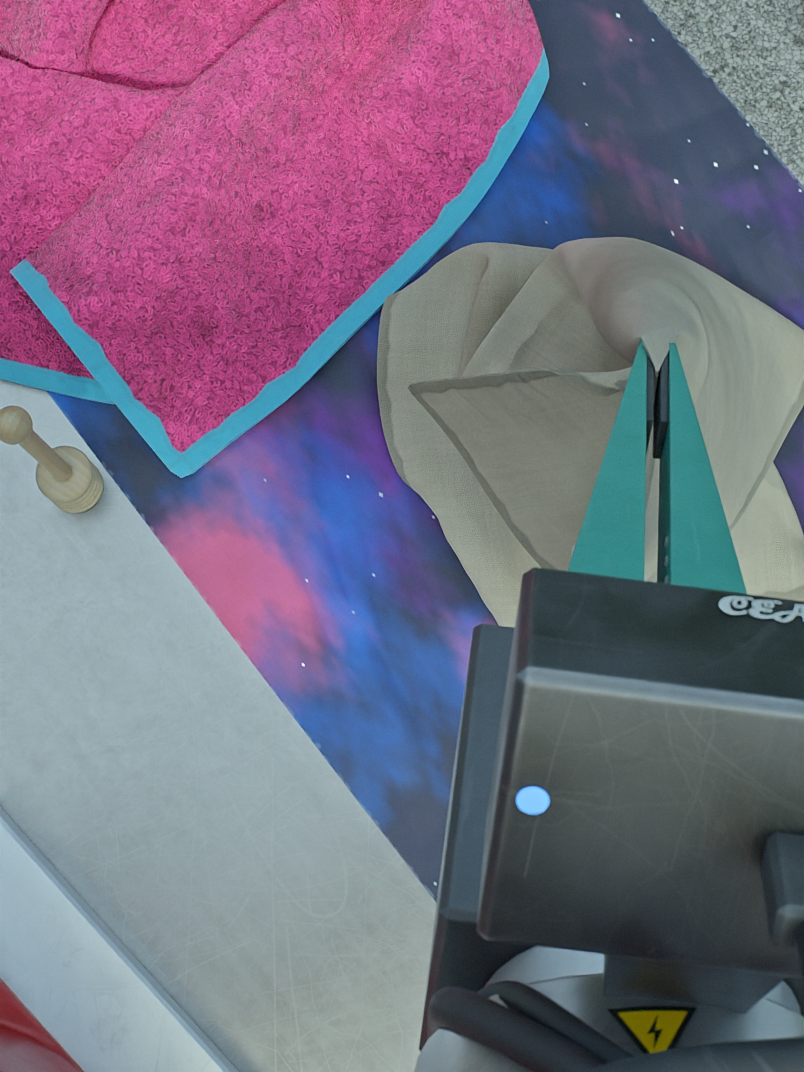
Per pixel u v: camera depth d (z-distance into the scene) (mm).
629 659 244
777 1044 211
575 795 246
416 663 654
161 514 663
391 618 657
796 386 650
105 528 663
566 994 285
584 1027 271
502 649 355
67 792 648
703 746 241
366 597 658
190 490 665
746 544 636
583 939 257
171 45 687
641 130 686
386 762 649
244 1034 635
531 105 682
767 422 632
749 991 273
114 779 649
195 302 653
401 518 663
